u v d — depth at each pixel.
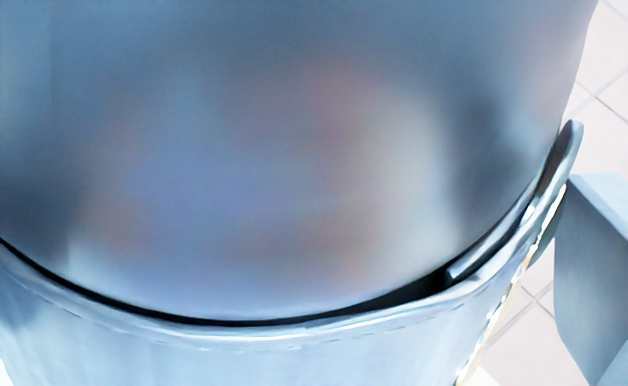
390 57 0.081
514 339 1.391
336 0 0.077
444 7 0.080
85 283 0.108
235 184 0.090
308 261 0.101
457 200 0.103
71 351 0.123
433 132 0.091
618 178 0.132
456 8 0.081
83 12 0.078
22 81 0.086
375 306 0.117
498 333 1.397
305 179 0.090
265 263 0.100
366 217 0.098
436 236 0.106
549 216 0.126
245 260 0.099
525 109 0.100
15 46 0.083
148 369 0.120
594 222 0.122
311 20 0.077
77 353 0.123
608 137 1.583
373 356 0.122
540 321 1.408
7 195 0.101
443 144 0.093
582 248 0.128
